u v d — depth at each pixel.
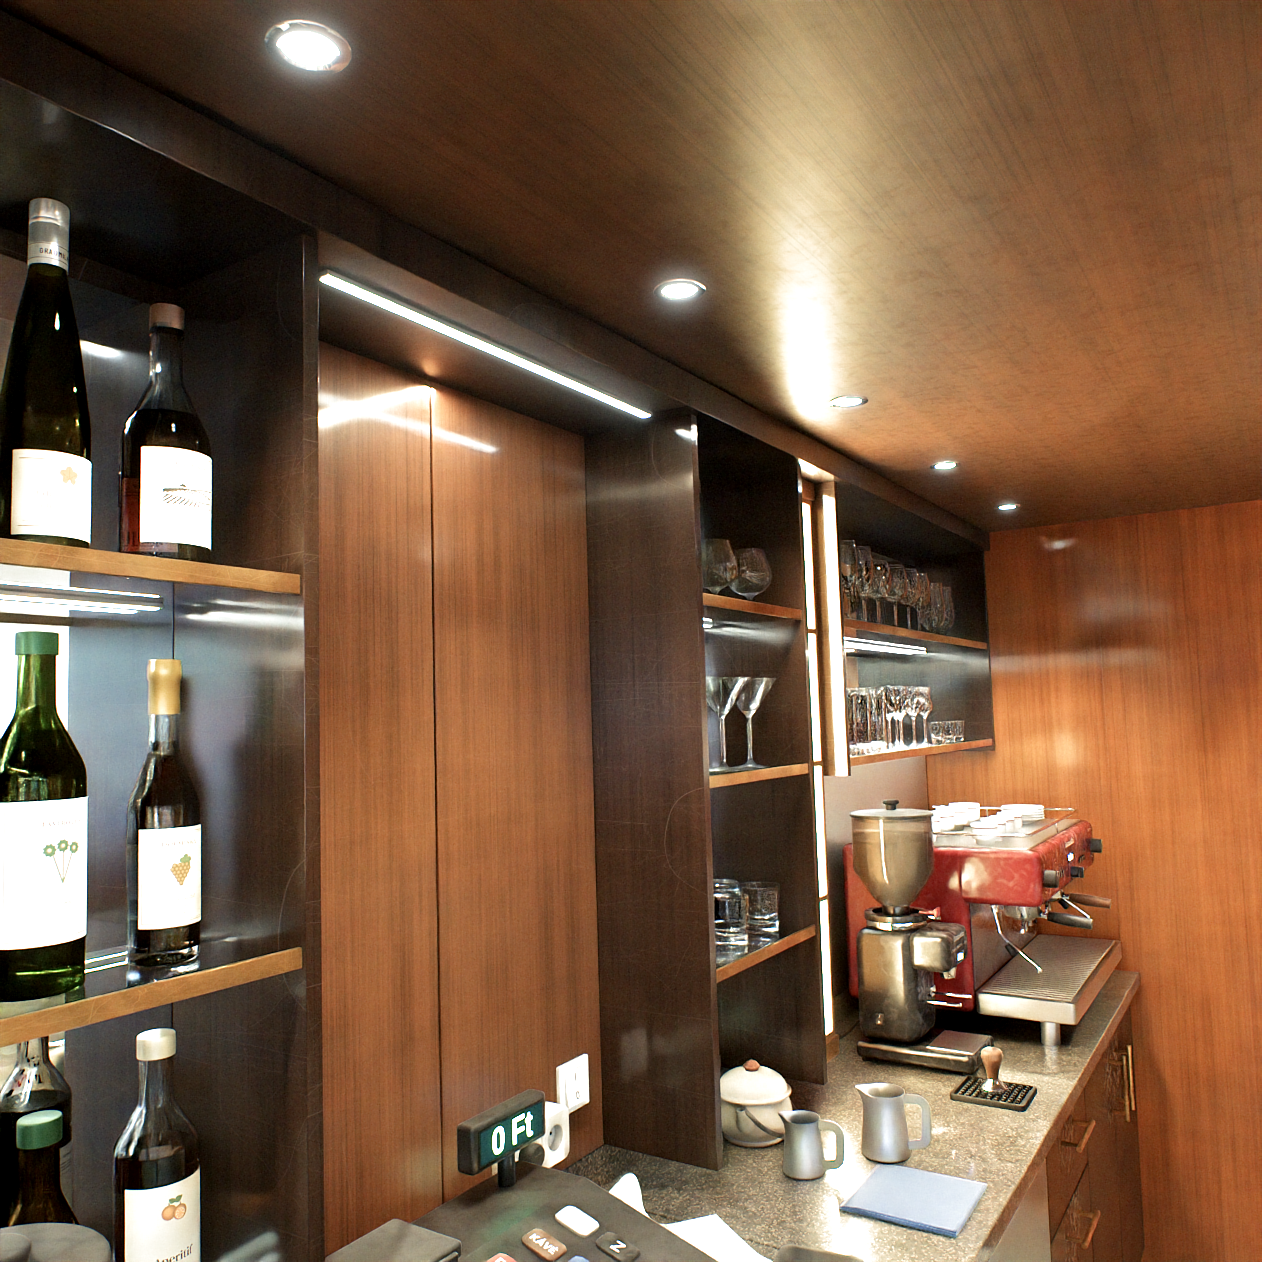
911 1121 1.991
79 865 0.880
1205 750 2.986
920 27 0.860
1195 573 3.024
